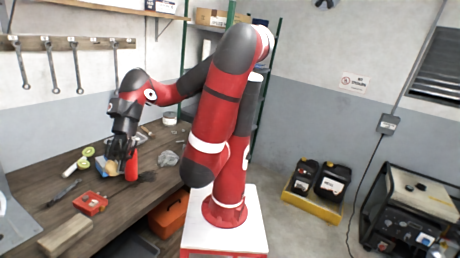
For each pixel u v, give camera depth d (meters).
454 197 1.903
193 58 1.881
